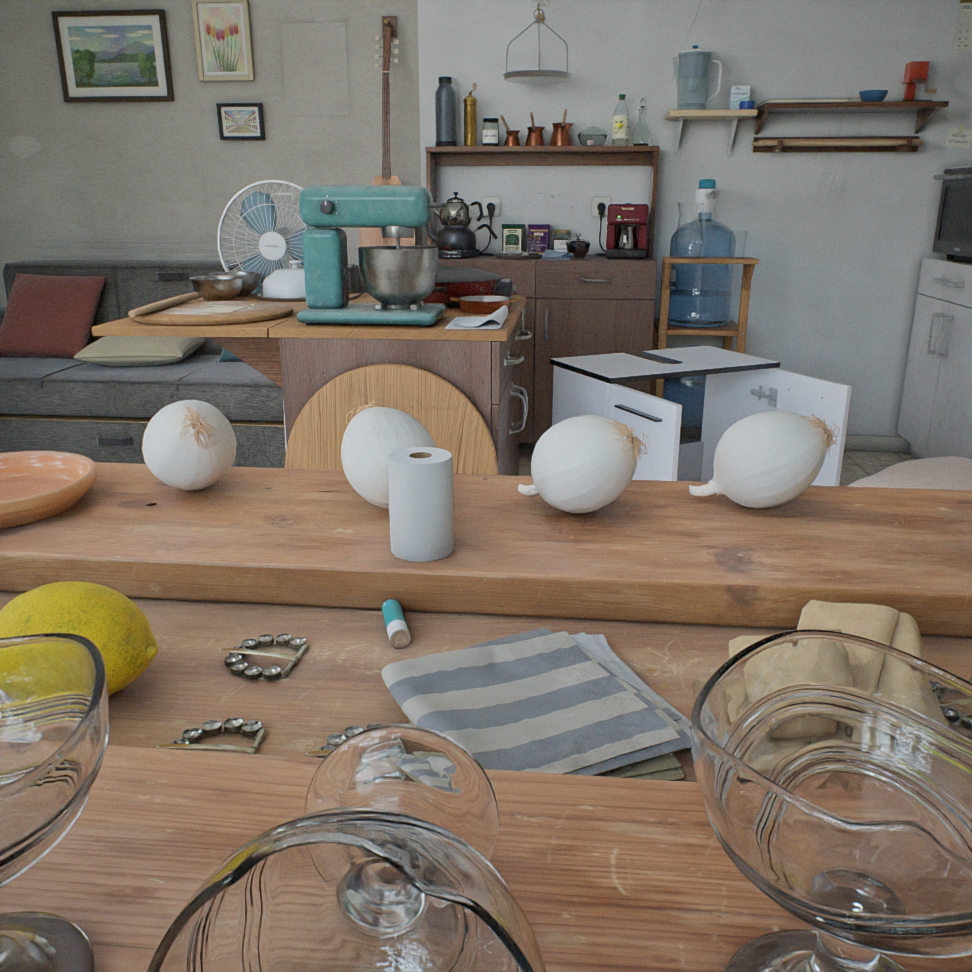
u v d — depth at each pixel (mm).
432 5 3672
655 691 547
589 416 725
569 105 3734
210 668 573
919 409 3733
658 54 3641
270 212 2838
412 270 2097
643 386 3650
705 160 3744
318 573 647
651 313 3558
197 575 657
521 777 410
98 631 505
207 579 658
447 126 3689
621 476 708
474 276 2517
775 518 742
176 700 537
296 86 3822
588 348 3626
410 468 630
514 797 396
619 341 3605
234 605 662
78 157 4009
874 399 3972
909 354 3864
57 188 4061
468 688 520
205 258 4089
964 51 3525
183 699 538
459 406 2085
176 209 4035
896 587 611
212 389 3342
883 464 3831
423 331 2072
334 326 2139
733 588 617
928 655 591
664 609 627
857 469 3759
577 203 3849
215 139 3924
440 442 2103
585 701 512
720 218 3808
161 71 3847
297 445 2140
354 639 611
